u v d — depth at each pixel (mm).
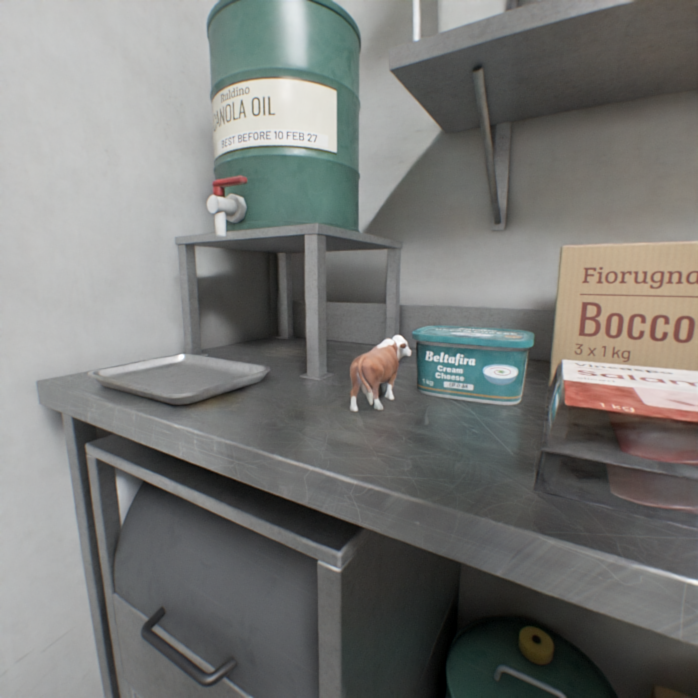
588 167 701
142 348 784
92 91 660
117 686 698
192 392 468
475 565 259
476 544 256
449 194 837
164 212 798
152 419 437
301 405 481
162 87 768
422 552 594
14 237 587
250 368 619
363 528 399
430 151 844
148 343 794
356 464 327
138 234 755
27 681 646
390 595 487
